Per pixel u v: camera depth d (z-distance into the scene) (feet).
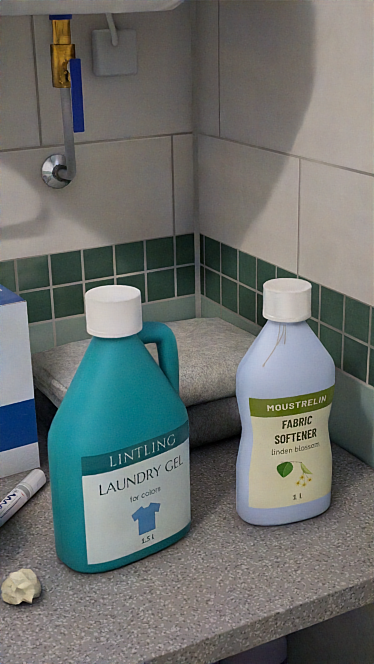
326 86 3.580
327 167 3.666
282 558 3.150
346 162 3.554
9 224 4.251
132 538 3.099
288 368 3.151
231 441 3.976
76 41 4.151
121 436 2.969
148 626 2.825
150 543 3.155
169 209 4.613
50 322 4.488
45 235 4.348
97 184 4.396
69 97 3.749
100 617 2.871
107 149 4.368
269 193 4.070
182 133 4.526
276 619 2.884
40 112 4.168
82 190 4.369
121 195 4.470
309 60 3.647
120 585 3.024
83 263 4.480
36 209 4.291
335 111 3.558
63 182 4.282
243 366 3.193
